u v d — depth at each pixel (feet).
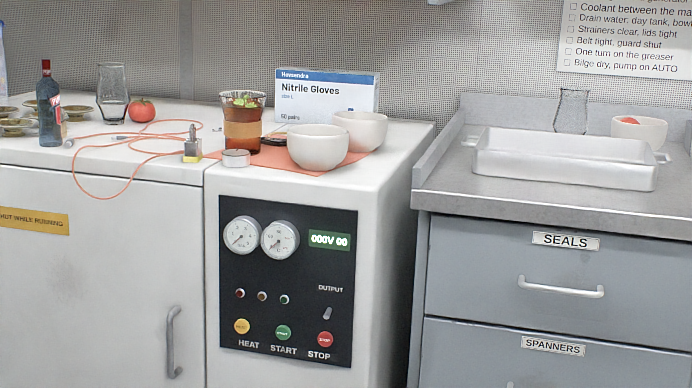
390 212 4.628
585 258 4.124
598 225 4.023
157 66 6.531
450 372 4.486
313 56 6.178
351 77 5.548
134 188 4.575
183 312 4.711
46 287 4.914
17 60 6.846
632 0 5.489
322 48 6.144
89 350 4.958
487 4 5.752
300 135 4.356
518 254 4.208
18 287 4.968
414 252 5.683
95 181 4.628
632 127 5.068
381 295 4.636
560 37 5.670
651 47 5.537
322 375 4.585
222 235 4.496
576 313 4.212
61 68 6.759
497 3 5.733
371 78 5.521
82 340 4.951
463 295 4.346
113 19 6.520
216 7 6.272
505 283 4.268
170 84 6.544
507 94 5.883
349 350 4.484
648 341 4.155
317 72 5.587
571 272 4.161
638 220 3.967
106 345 4.915
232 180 4.405
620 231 4.004
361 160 4.768
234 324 4.629
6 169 4.761
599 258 4.105
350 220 4.276
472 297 4.336
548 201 4.090
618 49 5.594
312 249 4.378
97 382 5.008
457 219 4.242
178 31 6.405
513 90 5.865
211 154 4.745
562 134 5.021
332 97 5.613
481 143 4.903
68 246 4.794
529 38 5.741
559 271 4.176
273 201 4.362
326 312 4.388
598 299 4.163
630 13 5.513
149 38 6.484
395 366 5.412
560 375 4.326
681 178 4.651
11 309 5.028
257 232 4.364
